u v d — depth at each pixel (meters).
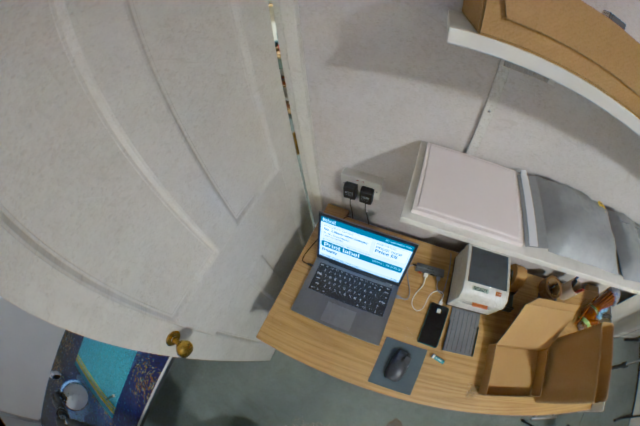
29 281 0.111
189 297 0.497
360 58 0.491
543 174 0.480
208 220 0.517
